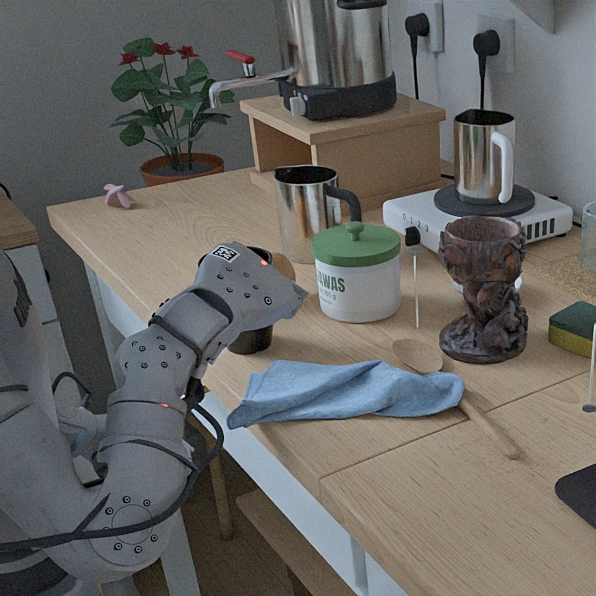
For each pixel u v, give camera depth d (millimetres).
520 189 1342
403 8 1630
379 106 1385
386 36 1364
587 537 761
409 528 769
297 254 1233
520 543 754
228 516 2084
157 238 1315
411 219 1266
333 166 1349
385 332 1072
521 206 1280
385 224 1333
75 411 1082
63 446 659
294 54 1332
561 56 1349
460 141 1244
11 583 873
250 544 2105
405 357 1004
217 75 1989
